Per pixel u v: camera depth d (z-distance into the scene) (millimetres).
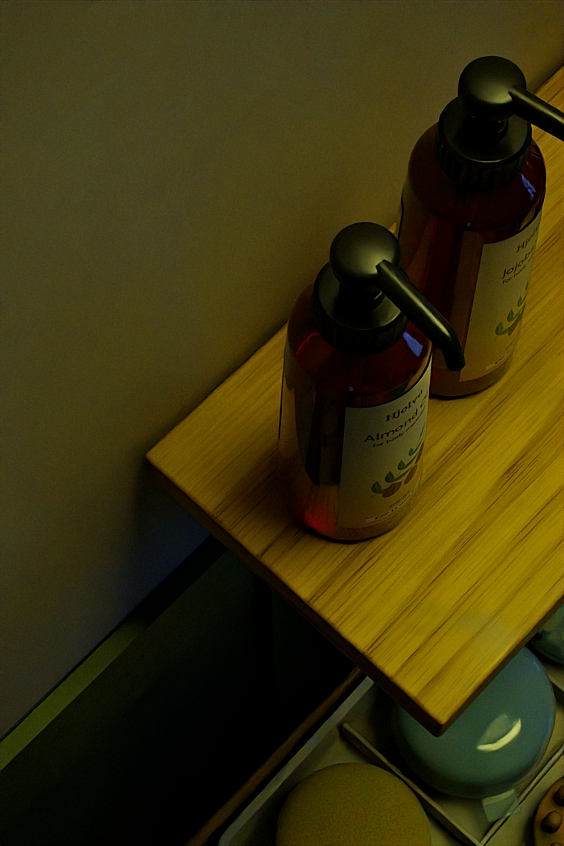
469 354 624
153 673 839
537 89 732
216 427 652
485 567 628
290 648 1047
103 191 491
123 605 763
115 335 564
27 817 875
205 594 817
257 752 1242
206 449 648
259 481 643
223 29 482
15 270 482
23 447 566
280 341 668
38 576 657
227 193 558
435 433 651
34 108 433
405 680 609
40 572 655
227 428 652
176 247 555
